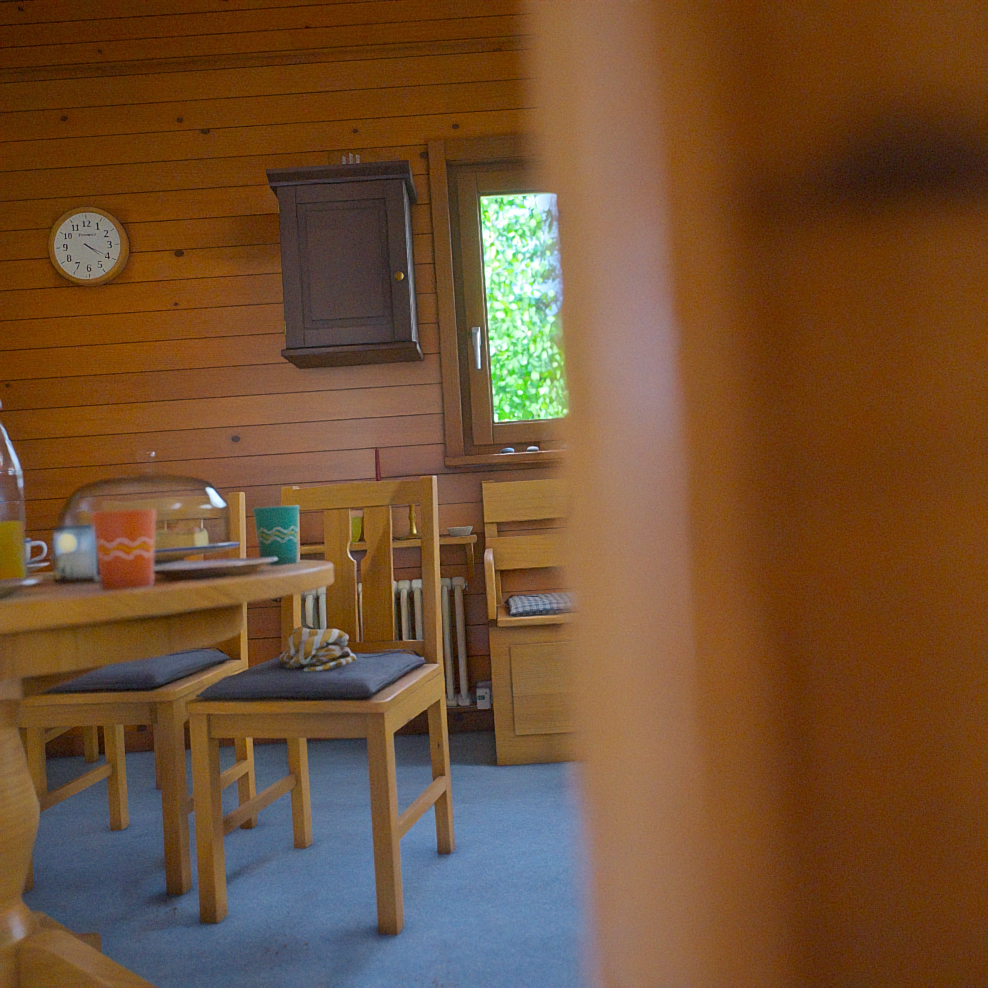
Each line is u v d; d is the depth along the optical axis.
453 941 1.580
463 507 3.113
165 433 3.127
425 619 2.006
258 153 3.158
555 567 3.105
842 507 0.114
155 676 1.875
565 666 2.641
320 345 2.886
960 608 0.114
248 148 3.159
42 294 3.145
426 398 3.127
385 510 2.070
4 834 1.246
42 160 3.161
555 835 2.057
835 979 0.112
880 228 0.115
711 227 0.103
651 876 0.108
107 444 3.126
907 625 0.114
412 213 3.149
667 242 0.103
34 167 3.160
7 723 1.284
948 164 0.116
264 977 1.496
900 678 0.113
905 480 0.114
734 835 0.101
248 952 1.587
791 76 0.116
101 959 1.296
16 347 3.139
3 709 1.275
